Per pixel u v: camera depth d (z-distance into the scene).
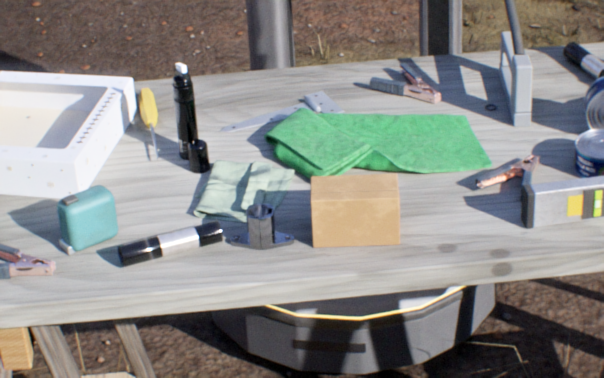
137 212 1.864
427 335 2.686
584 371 2.715
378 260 1.740
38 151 1.897
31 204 1.896
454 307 2.700
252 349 2.757
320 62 3.930
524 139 1.977
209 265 1.749
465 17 4.141
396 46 3.994
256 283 1.712
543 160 1.925
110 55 4.043
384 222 1.749
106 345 2.873
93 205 1.766
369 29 4.099
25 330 1.765
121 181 1.935
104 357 2.837
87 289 1.718
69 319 1.714
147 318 2.937
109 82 2.063
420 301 2.634
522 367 2.739
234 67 3.933
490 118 2.034
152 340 2.881
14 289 1.725
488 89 2.111
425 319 2.662
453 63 2.191
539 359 2.756
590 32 4.016
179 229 1.823
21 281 1.739
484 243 1.759
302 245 1.777
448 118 2.009
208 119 2.075
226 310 2.783
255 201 1.854
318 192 1.750
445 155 1.935
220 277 1.726
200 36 4.118
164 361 2.816
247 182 1.903
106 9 4.327
